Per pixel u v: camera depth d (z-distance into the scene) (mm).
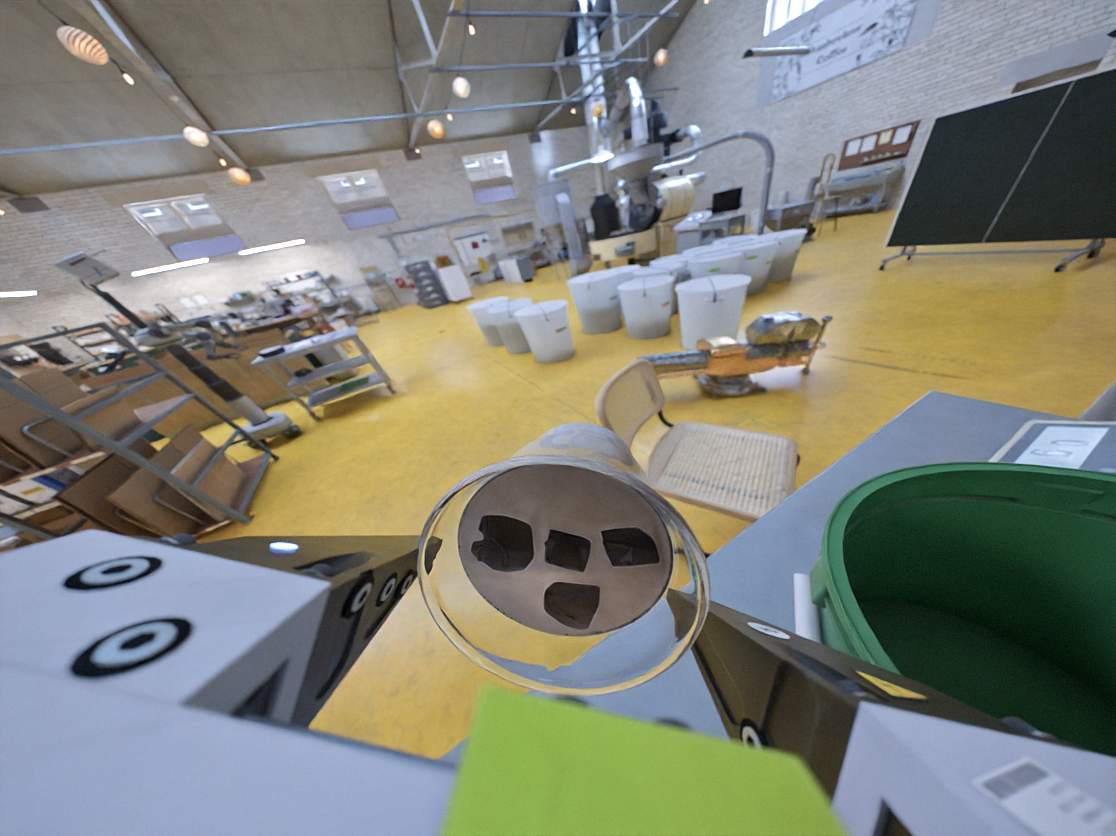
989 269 3003
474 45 7032
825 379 2015
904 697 53
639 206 6416
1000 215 2890
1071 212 2591
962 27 5407
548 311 2837
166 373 2069
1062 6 4708
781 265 3932
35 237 6775
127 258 7495
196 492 1739
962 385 1708
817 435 1610
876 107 6600
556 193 6520
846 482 485
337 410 3343
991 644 299
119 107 5739
